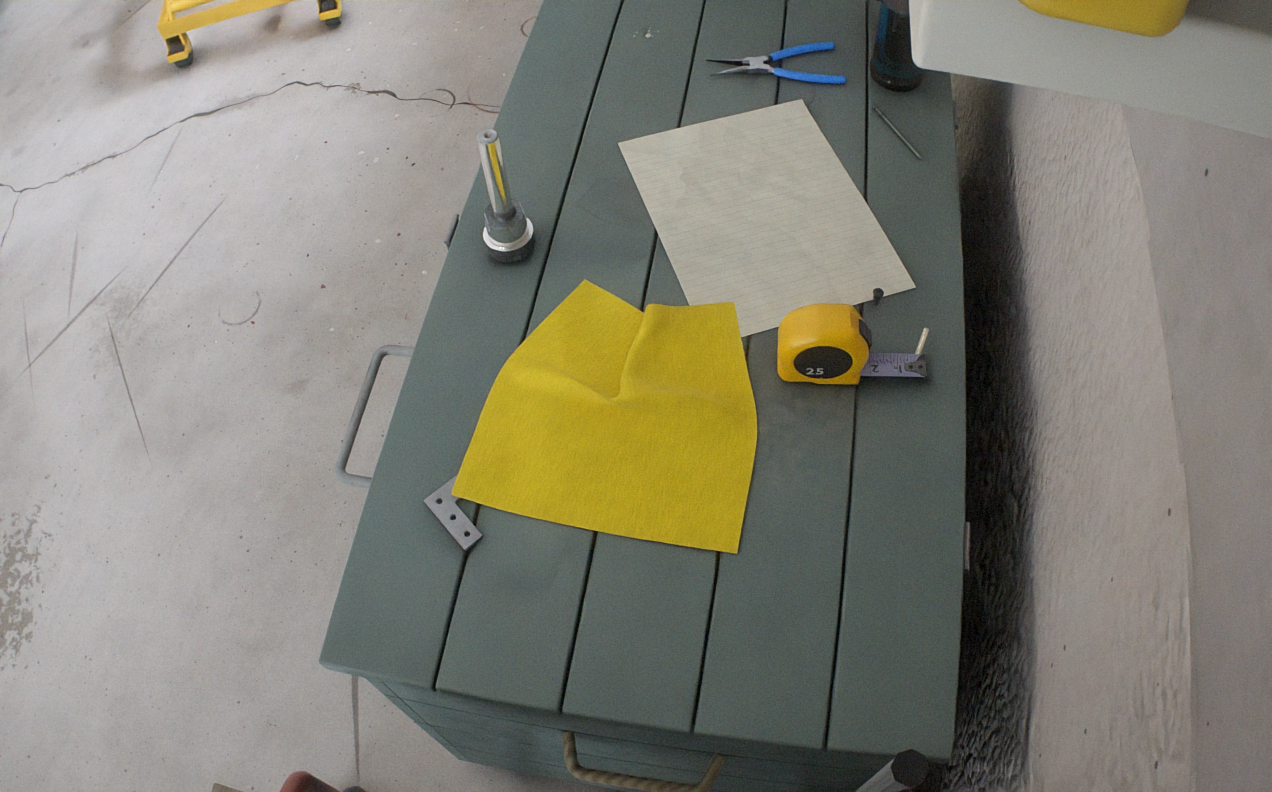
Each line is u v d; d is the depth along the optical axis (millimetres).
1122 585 607
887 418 850
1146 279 629
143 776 1213
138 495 1452
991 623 936
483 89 1893
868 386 868
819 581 776
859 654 742
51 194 1839
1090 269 760
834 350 817
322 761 1230
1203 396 510
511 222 920
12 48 2170
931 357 881
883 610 760
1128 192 675
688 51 1116
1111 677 594
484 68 1928
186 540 1409
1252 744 379
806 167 1009
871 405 858
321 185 1780
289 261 1686
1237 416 461
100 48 2109
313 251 1695
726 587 778
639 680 741
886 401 859
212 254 1708
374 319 1609
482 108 1864
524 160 1032
